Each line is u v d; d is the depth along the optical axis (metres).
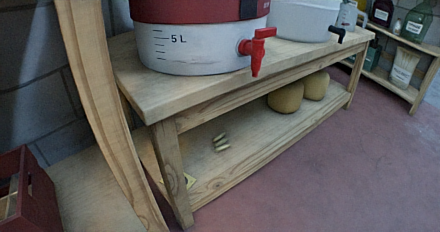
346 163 0.905
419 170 0.840
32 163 0.463
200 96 0.396
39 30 0.485
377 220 0.666
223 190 0.699
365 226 0.655
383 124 1.132
